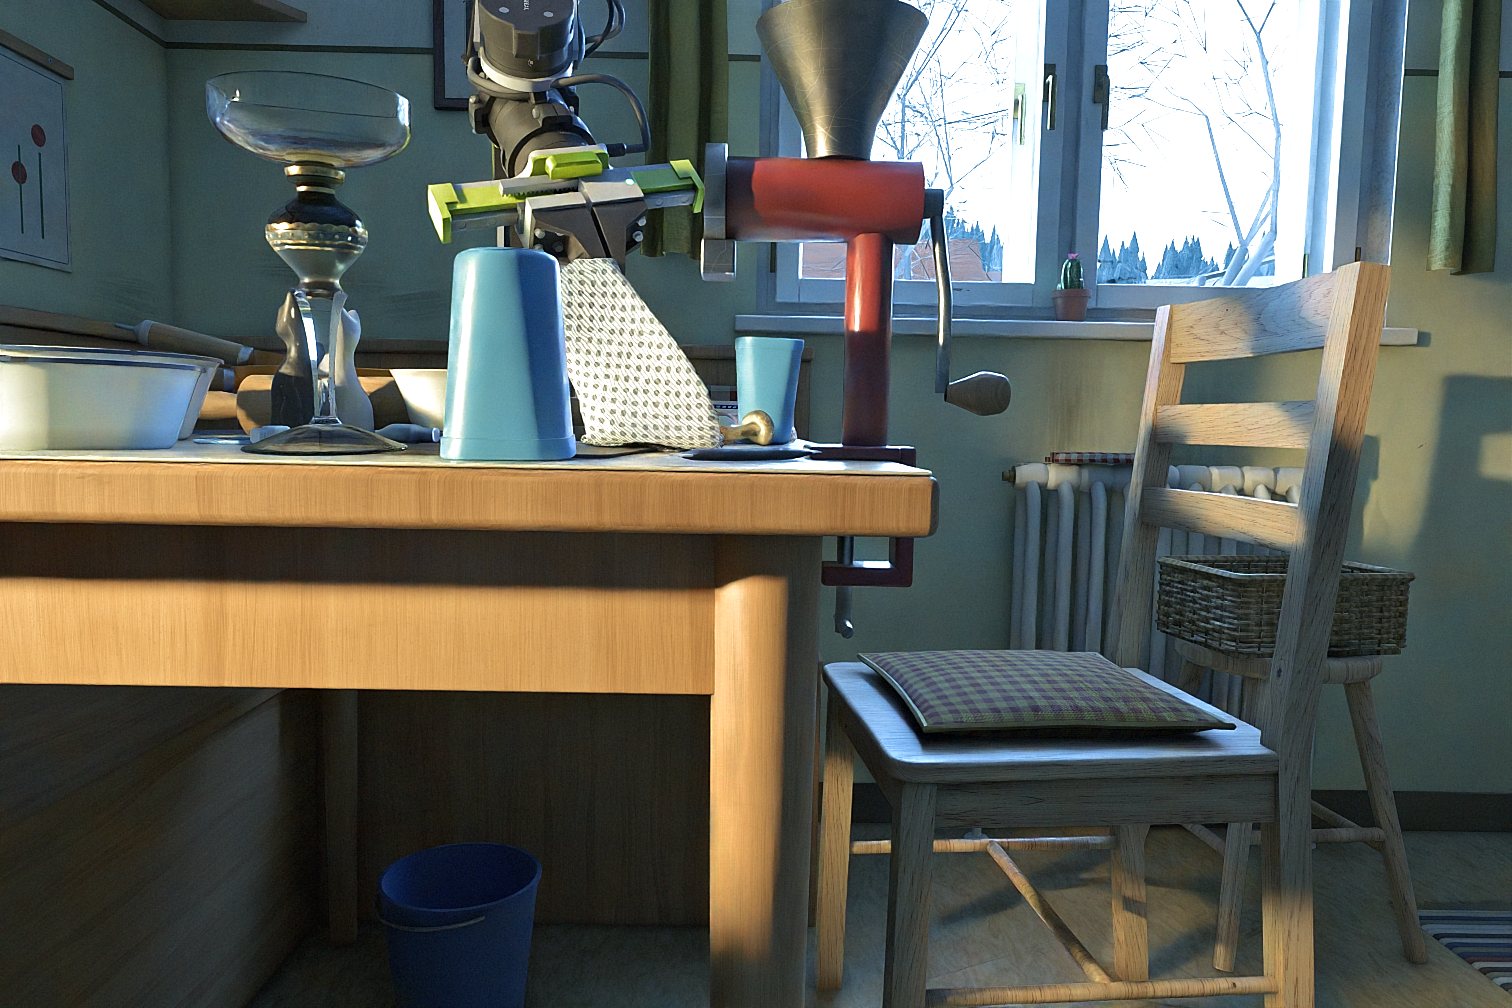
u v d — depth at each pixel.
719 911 0.533
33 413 0.507
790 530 0.457
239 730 1.325
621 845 1.588
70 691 1.289
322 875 1.588
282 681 0.526
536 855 1.588
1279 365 1.962
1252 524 1.160
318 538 0.520
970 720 1.062
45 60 1.553
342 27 1.896
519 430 0.486
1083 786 1.037
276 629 0.523
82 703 1.237
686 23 1.799
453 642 0.525
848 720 1.316
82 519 0.454
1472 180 1.857
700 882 1.594
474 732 1.571
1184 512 1.306
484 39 0.690
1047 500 1.981
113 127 1.743
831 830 1.402
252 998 1.375
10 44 1.478
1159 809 1.047
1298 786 1.050
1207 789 1.050
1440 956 1.549
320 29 1.896
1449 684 2.018
